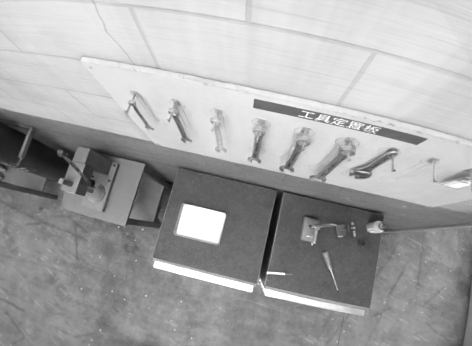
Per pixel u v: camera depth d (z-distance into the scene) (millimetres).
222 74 562
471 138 549
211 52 498
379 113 561
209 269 1468
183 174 1592
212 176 1589
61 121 1233
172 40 487
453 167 681
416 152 656
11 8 460
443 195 925
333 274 1460
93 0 418
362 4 324
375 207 1450
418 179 835
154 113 824
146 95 710
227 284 1476
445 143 573
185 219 1530
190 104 703
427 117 525
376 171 860
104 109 937
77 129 1313
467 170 669
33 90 900
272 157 974
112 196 1634
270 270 1466
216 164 1346
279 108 612
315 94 553
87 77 713
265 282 1456
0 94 1027
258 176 1385
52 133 1555
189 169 1632
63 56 623
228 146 970
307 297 1451
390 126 570
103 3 422
